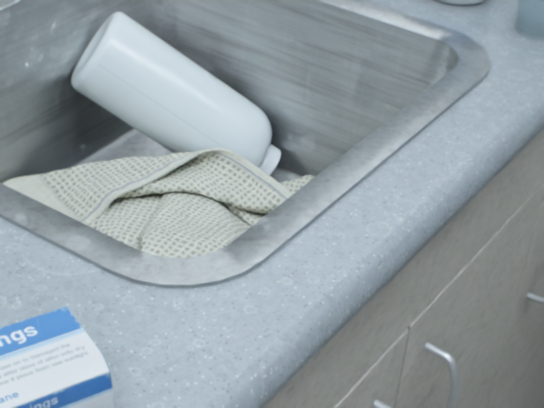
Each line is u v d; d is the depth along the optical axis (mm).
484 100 856
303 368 700
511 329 1217
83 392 532
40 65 1001
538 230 1125
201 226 948
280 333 616
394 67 975
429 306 895
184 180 997
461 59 906
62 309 569
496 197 931
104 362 539
